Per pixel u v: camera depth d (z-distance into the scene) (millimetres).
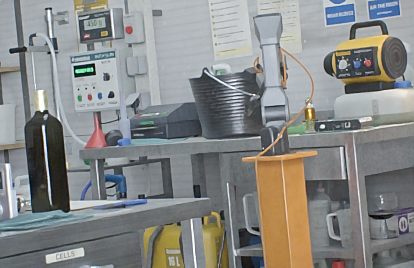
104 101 5173
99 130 4755
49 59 5847
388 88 4257
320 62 4771
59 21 5771
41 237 2456
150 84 5061
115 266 2605
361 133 3894
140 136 4833
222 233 4510
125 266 2627
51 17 5675
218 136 4367
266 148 3719
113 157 4609
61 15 5734
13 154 6088
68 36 5743
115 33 5155
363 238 3907
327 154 3950
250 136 4312
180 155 5318
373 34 4595
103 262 2581
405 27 4498
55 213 2645
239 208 5114
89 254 2553
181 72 5274
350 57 4245
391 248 4089
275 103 3734
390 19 4539
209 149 4277
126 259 2630
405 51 4278
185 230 2818
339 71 4281
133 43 5077
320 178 3977
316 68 4787
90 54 5208
